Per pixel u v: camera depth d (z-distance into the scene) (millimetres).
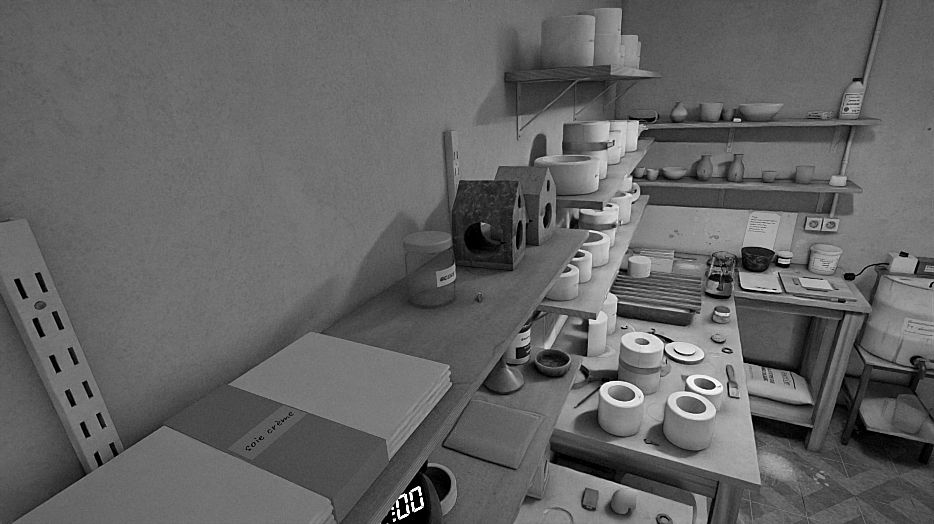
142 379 419
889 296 2116
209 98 445
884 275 2133
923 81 2033
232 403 424
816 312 2122
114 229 384
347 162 635
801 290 2154
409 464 377
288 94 530
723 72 2347
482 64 986
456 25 865
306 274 589
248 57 478
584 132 1296
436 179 864
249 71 481
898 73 2060
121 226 389
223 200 471
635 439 1325
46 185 340
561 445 1444
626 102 2599
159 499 325
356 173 655
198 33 429
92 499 328
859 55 2097
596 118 2174
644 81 2521
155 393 431
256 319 526
